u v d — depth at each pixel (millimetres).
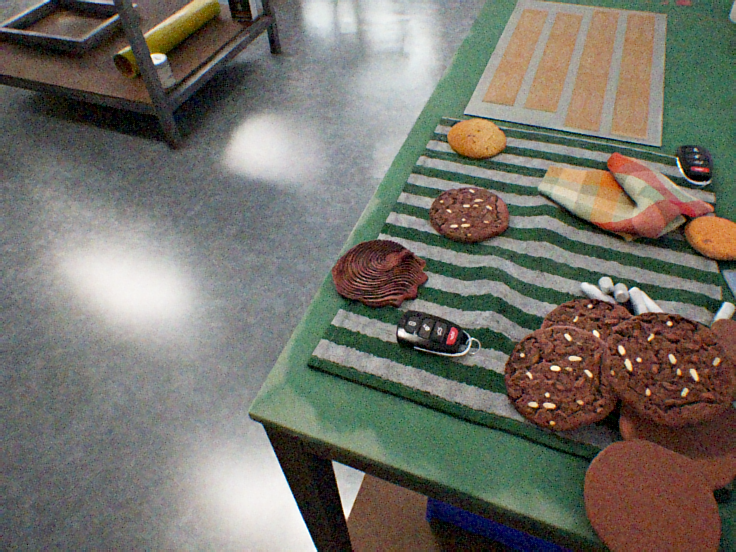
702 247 541
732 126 703
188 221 1814
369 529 944
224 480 1213
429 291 529
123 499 1193
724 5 952
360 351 485
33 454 1274
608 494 378
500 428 432
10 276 1674
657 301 508
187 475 1224
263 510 1165
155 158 2070
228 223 1799
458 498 427
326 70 2488
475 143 668
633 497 375
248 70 2519
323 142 2096
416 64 2492
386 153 2030
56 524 1163
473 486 404
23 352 1475
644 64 817
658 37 876
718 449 393
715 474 386
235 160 2039
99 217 1847
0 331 1528
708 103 742
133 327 1518
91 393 1379
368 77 2428
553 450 420
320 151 2056
